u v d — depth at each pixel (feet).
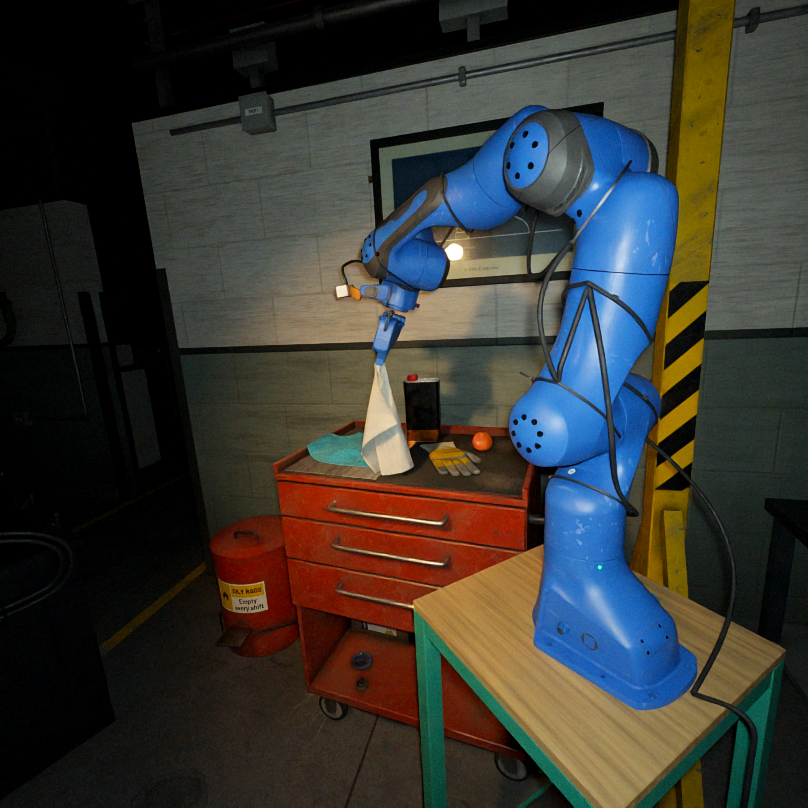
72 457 10.609
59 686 4.192
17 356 10.341
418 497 3.351
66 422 10.401
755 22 3.836
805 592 4.852
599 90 4.325
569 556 1.967
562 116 1.554
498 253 4.866
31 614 3.969
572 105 4.412
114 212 47.031
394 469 3.505
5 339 9.911
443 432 4.742
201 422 6.511
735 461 4.744
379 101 4.878
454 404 5.428
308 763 4.086
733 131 4.123
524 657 1.998
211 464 6.638
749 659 1.922
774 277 4.290
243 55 5.285
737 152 4.150
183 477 11.717
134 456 10.658
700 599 5.170
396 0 4.591
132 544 8.310
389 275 2.742
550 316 4.909
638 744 1.583
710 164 2.932
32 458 10.987
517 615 2.269
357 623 5.002
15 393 10.633
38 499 10.742
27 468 11.118
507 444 4.231
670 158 3.133
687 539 5.056
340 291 3.133
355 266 5.368
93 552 8.093
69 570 4.057
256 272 5.734
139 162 5.825
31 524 4.548
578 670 1.891
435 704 2.504
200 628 5.950
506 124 1.958
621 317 1.630
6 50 37.101
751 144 4.109
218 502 6.767
